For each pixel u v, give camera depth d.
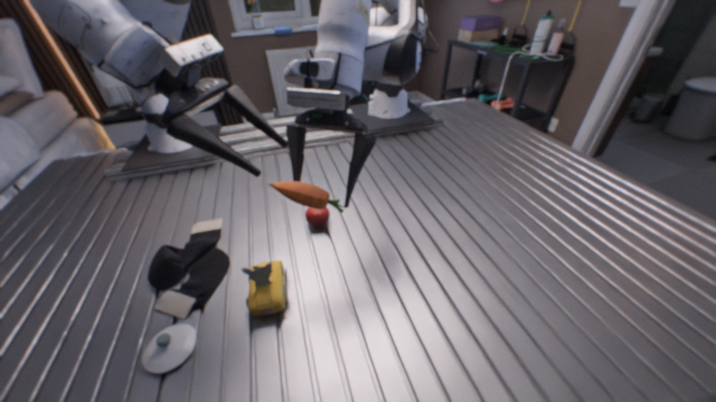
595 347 0.515
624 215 0.782
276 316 0.581
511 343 0.515
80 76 2.299
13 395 0.470
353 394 0.458
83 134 2.349
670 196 1.987
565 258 0.663
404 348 0.513
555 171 0.955
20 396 0.469
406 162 1.025
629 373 0.472
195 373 0.500
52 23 0.379
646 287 0.598
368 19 0.477
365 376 0.479
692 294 0.582
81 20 0.372
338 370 0.487
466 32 2.047
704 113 2.462
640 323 0.537
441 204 0.845
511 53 1.751
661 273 0.624
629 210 0.789
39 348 0.530
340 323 0.553
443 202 0.838
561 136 1.868
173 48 0.368
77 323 0.567
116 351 0.522
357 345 0.519
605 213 0.782
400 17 0.555
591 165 0.982
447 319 0.554
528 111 1.963
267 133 0.511
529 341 0.517
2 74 1.988
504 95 2.225
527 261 0.659
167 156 1.008
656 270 0.631
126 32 0.350
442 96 2.397
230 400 0.456
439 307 0.574
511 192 0.868
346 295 0.615
